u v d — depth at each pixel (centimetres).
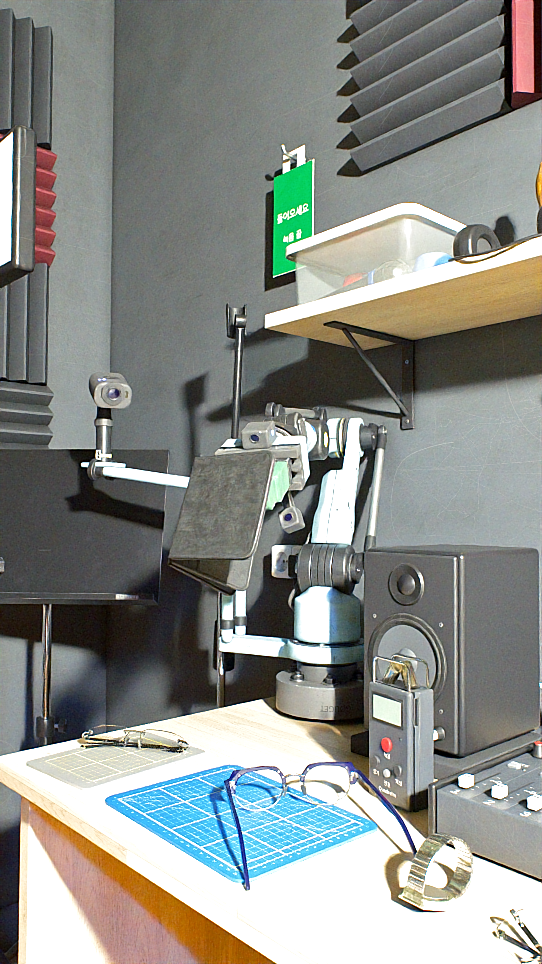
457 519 121.0
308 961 53.4
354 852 68.3
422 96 123.7
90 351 199.4
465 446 120.2
